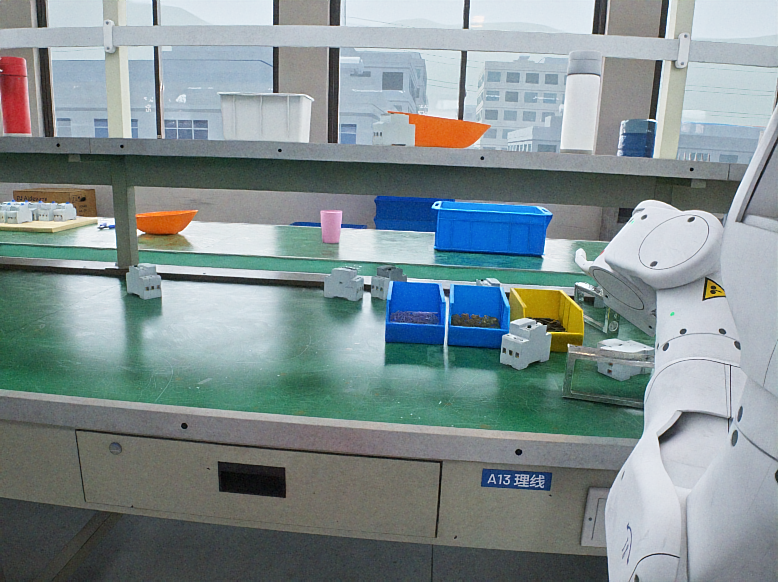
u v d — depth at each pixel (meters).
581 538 0.711
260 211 4.795
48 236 1.929
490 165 1.108
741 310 0.255
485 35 1.214
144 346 0.924
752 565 0.247
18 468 0.765
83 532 1.297
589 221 4.590
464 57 4.443
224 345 0.945
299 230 2.264
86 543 1.267
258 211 4.796
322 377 0.831
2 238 1.862
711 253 0.456
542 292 1.110
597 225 4.592
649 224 0.530
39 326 0.997
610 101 4.354
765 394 0.236
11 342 0.911
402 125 1.155
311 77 4.497
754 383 0.246
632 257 0.517
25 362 0.832
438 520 0.727
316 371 0.853
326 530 0.745
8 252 1.634
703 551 0.268
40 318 1.042
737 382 0.396
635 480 0.342
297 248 1.866
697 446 0.373
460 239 1.902
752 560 0.246
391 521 0.731
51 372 0.801
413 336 0.985
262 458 0.724
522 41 1.211
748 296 0.251
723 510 0.256
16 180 1.394
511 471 0.700
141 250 1.719
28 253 1.630
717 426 0.379
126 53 1.327
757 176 0.262
